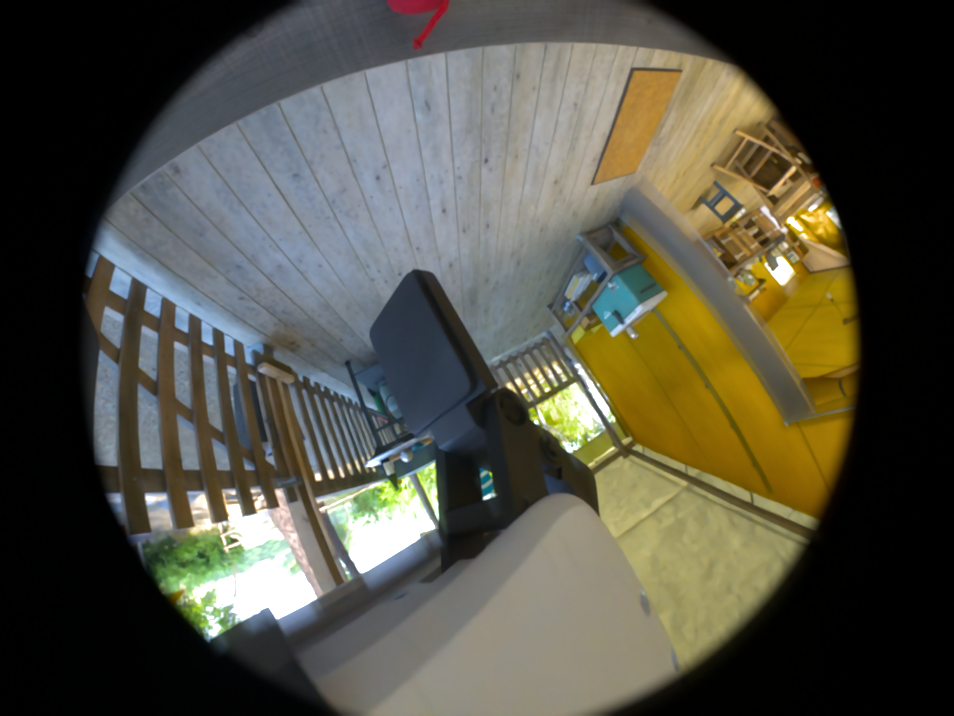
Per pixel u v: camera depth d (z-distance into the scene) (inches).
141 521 15.88
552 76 33.60
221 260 34.56
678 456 105.03
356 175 35.93
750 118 59.56
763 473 64.74
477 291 84.67
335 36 5.57
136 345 23.35
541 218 66.63
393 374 3.13
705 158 72.61
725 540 66.97
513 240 69.73
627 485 119.72
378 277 57.75
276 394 52.67
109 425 42.50
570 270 104.15
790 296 170.71
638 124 48.65
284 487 41.09
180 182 22.71
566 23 7.47
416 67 26.24
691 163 72.18
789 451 54.28
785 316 151.78
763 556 53.66
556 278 104.47
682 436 99.13
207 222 28.81
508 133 40.89
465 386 2.41
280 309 50.14
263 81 5.66
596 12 7.19
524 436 2.46
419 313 2.76
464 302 86.35
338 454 68.49
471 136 38.70
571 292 107.00
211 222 29.25
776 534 56.62
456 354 2.46
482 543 2.49
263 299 45.66
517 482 2.05
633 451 136.10
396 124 32.01
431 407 2.73
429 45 6.97
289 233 38.04
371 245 49.20
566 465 3.12
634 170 63.61
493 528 2.17
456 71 28.55
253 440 39.53
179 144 5.59
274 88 6.02
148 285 29.26
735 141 69.54
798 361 106.67
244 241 34.57
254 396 57.71
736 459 74.93
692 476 98.59
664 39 8.80
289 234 38.18
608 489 124.22
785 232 172.28
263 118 23.04
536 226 68.76
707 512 81.45
